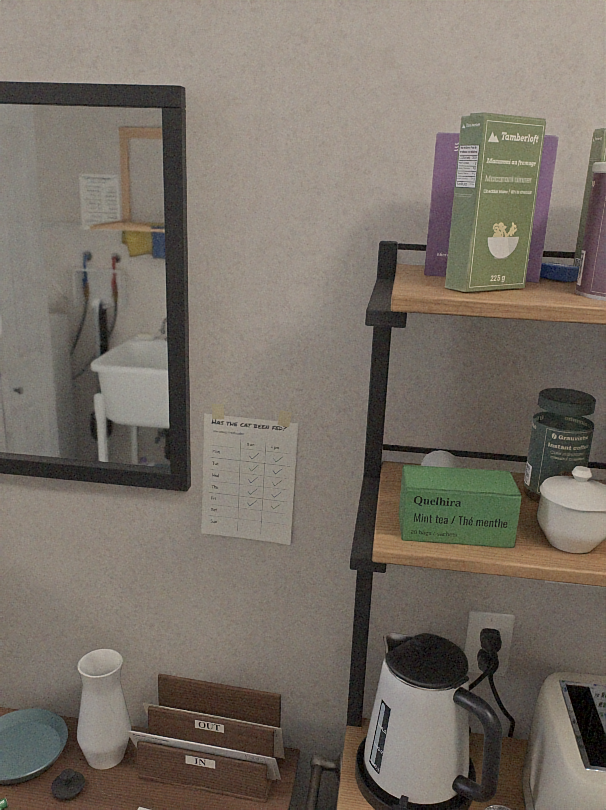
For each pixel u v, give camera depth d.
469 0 0.900
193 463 1.149
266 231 1.022
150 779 1.184
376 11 0.919
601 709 0.972
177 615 1.242
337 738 1.271
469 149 0.711
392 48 0.929
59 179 1.032
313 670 1.235
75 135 1.009
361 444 1.098
